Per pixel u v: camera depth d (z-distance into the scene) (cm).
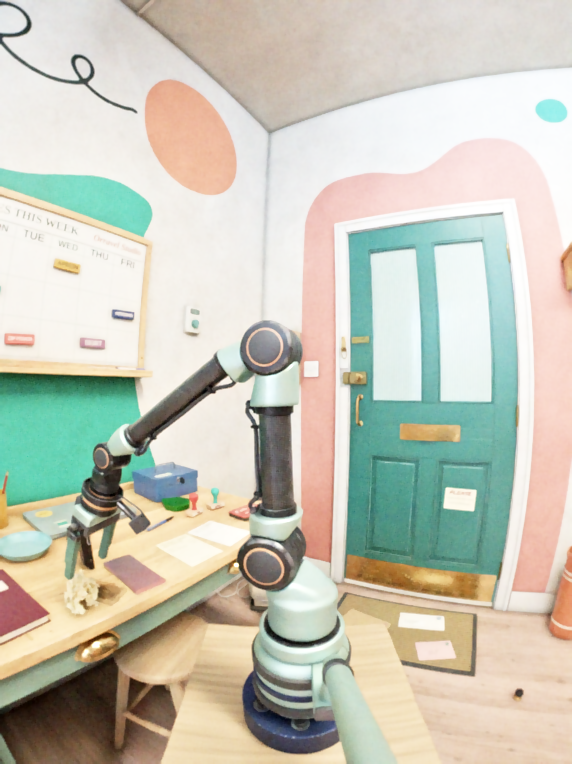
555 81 115.3
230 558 75.6
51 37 72.4
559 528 118.7
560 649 88.6
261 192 203.0
